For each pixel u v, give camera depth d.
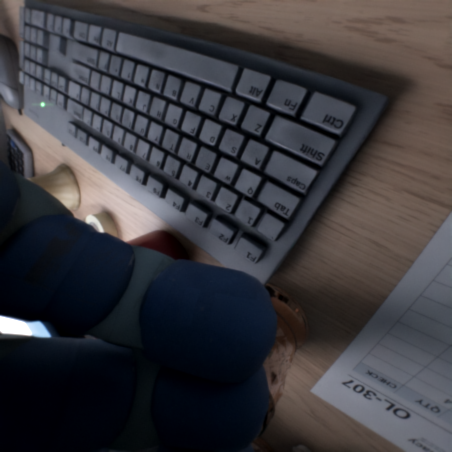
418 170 0.101
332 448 0.192
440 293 0.111
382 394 0.147
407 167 0.103
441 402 0.127
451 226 0.100
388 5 0.087
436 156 0.095
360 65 0.100
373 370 0.145
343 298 0.142
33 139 0.335
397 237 0.114
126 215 0.249
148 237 0.199
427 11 0.082
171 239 0.207
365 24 0.094
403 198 0.108
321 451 0.202
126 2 0.159
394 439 0.153
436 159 0.096
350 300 0.140
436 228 0.104
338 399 0.170
